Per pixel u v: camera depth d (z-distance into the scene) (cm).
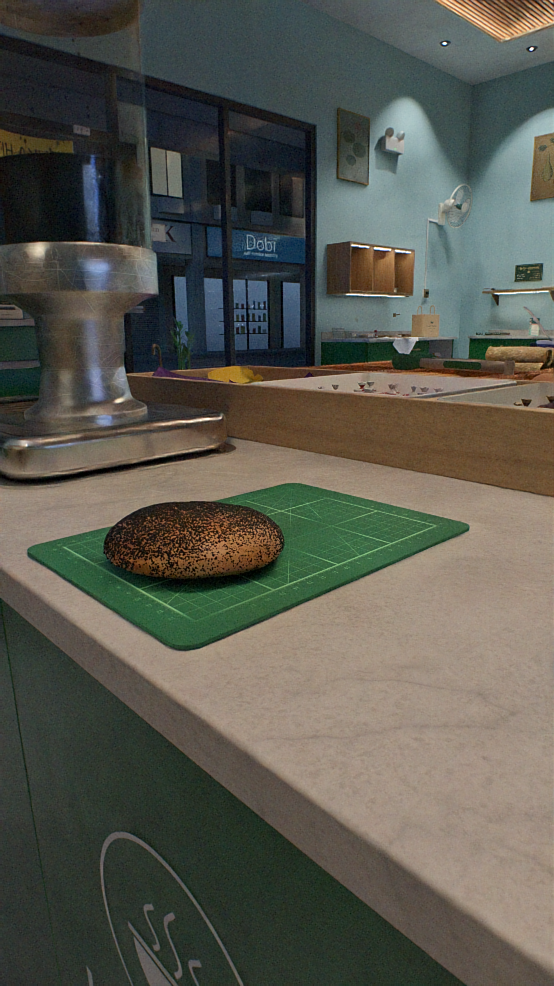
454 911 14.5
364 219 560.1
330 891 19.4
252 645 26.6
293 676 24.2
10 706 43.3
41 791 41.7
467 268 679.4
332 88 504.8
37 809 43.4
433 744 20.1
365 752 19.7
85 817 35.8
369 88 534.0
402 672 24.3
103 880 35.6
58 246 55.4
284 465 61.5
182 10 402.3
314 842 18.2
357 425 62.2
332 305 551.9
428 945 15.4
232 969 25.6
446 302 673.8
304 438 68.2
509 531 40.8
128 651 26.2
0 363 211.2
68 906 42.5
